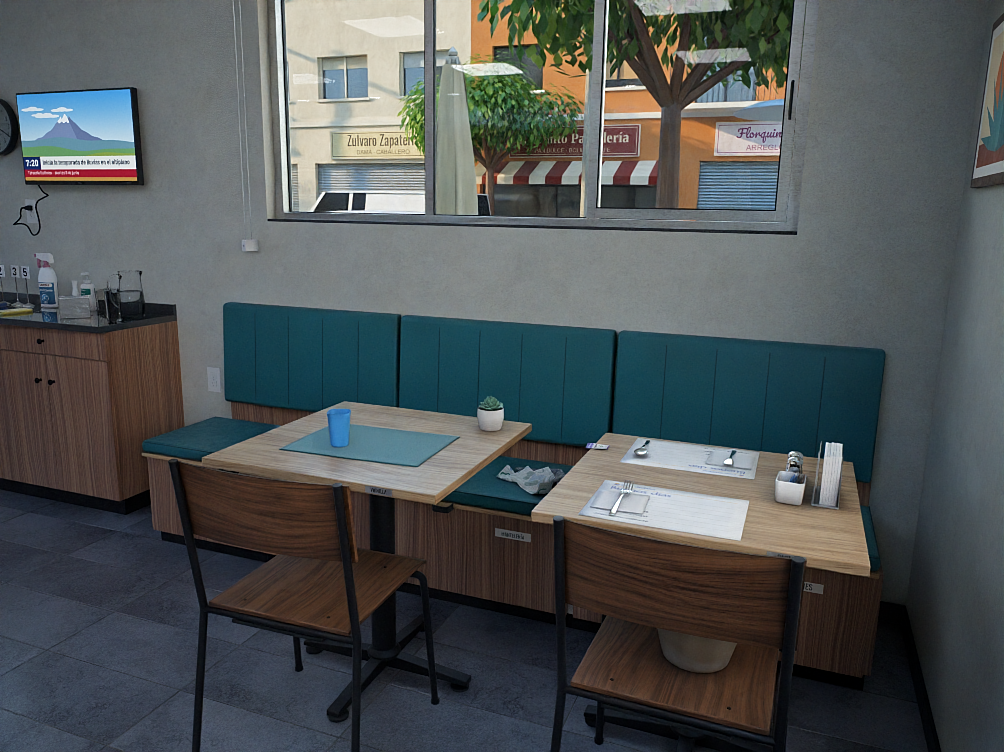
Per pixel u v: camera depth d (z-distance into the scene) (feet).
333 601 6.360
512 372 10.043
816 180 8.506
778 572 4.481
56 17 11.933
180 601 9.252
